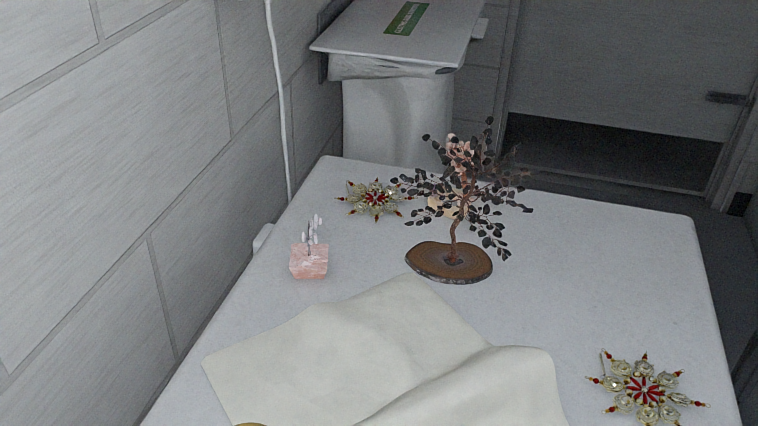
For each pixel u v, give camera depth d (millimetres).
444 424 530
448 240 806
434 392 538
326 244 757
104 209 636
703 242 2199
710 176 2358
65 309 605
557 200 886
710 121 2243
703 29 2078
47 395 602
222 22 805
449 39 1131
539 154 2499
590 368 641
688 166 2360
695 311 713
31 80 512
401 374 618
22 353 559
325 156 968
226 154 886
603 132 2374
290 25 1030
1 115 488
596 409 601
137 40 639
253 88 934
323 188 895
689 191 2417
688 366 647
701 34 2088
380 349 636
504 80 2302
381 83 1141
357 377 620
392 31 1159
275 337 660
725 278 2046
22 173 520
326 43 1106
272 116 1025
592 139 2402
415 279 735
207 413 586
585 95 2313
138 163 680
